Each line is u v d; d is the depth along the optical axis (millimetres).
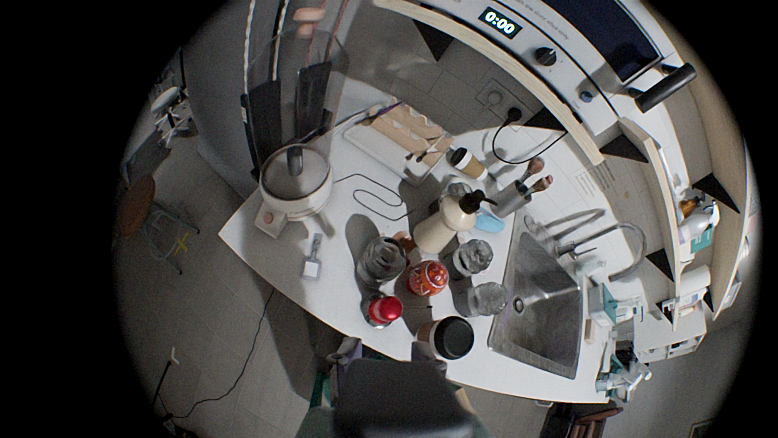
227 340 618
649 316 770
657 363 996
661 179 215
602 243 640
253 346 702
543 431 1388
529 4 90
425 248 385
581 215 601
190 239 601
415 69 418
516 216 624
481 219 477
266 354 734
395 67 428
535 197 638
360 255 341
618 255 637
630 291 747
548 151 489
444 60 376
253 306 785
